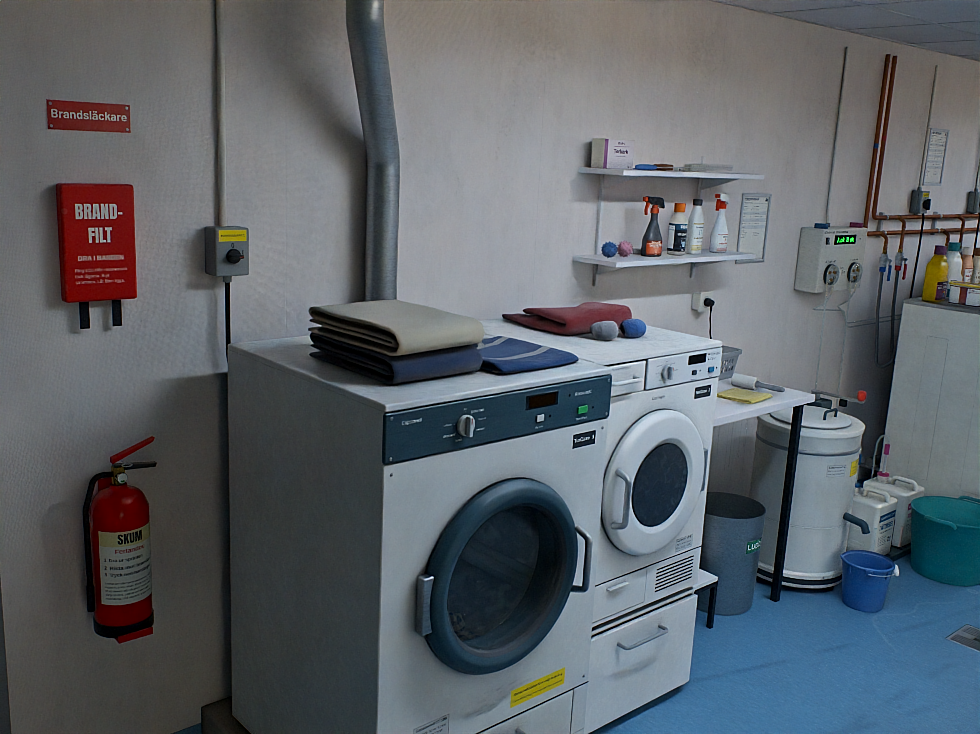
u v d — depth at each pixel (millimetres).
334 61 2749
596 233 3605
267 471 2464
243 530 2609
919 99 5031
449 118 3056
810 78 4335
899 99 4894
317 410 2239
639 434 2787
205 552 2788
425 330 2215
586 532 2439
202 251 2601
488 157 3193
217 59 2509
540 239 3425
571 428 2431
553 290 3519
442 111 3033
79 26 2287
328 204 2829
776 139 4255
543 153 3352
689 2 3697
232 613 2722
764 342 4515
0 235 2264
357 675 2234
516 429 2295
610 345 2881
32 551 2460
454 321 2314
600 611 2891
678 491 2958
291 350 2511
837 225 4739
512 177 3280
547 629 2456
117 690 2692
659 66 3657
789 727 3118
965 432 4598
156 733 2800
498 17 3105
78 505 2515
